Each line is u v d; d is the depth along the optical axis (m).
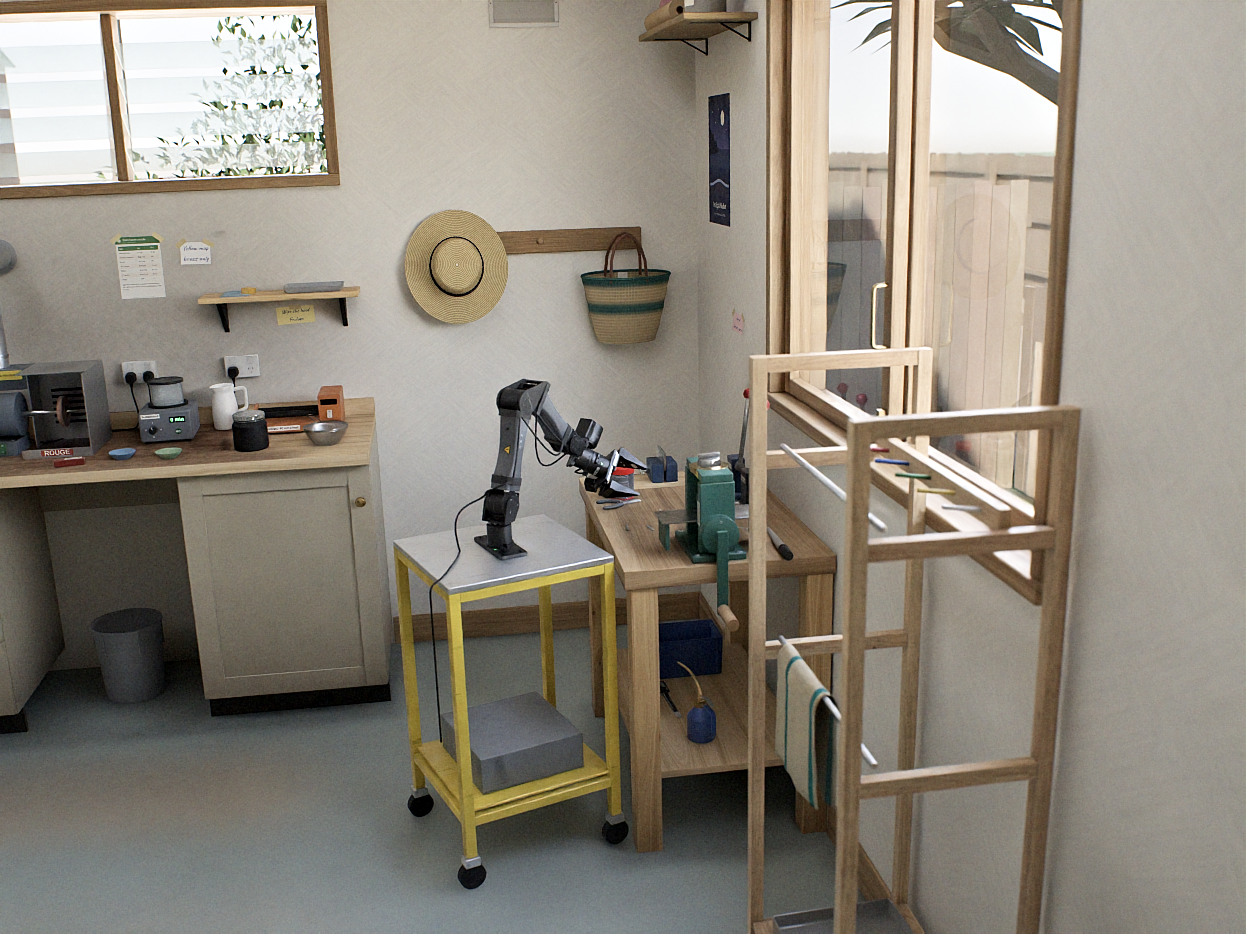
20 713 3.933
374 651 4.002
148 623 4.291
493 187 4.252
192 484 3.768
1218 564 1.533
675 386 4.541
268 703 4.062
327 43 4.033
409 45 4.087
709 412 4.409
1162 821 1.692
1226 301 1.483
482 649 4.539
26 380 3.930
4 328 4.105
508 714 3.305
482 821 3.029
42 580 4.215
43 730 3.962
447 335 4.357
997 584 2.172
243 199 4.127
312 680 3.994
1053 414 1.804
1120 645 1.777
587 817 3.381
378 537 4.064
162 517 4.356
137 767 3.709
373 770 3.667
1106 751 1.833
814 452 2.358
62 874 3.151
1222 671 1.538
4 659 3.810
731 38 3.745
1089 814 1.895
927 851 2.583
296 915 2.967
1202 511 1.560
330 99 4.079
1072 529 1.856
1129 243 1.685
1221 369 1.502
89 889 3.084
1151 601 1.690
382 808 3.452
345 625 3.972
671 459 3.749
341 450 3.846
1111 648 1.803
